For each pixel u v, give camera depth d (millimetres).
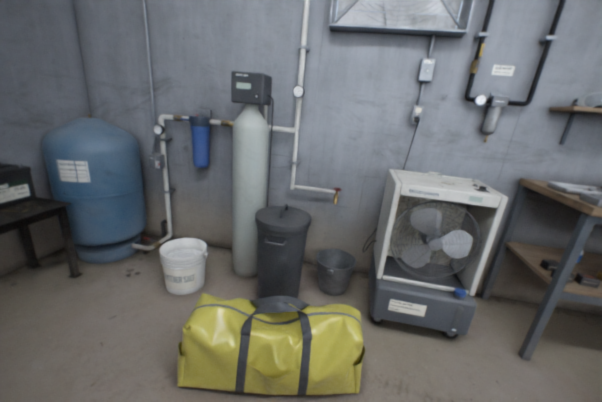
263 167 1779
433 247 1466
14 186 1585
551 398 1311
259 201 1836
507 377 1399
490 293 2037
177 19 1847
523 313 1895
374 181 1939
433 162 1828
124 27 1927
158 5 1841
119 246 2059
